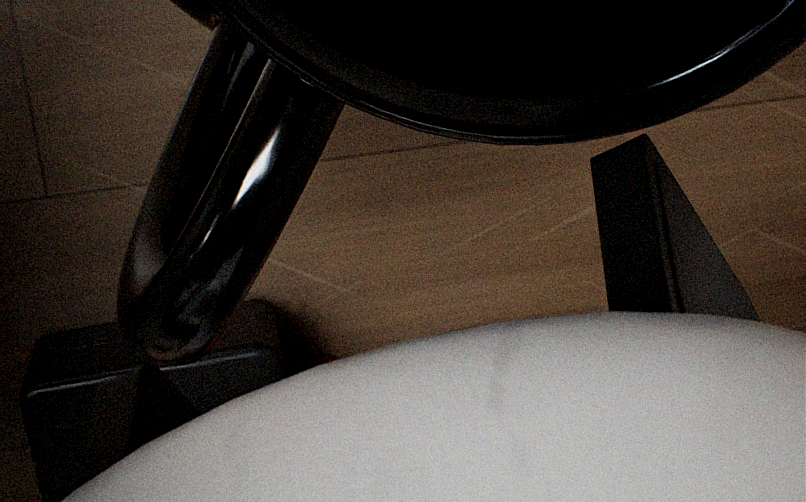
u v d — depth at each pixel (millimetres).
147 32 301
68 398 290
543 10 175
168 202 225
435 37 166
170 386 140
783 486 91
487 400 95
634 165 125
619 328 101
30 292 309
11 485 319
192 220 184
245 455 98
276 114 179
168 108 305
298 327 319
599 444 92
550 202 321
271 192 180
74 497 107
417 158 315
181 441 103
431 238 319
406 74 160
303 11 158
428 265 320
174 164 230
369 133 312
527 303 326
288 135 180
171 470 100
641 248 119
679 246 123
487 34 169
